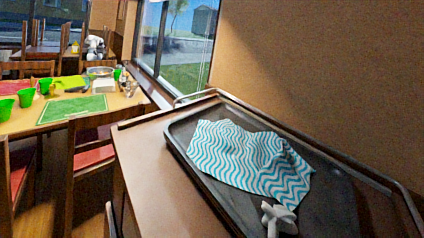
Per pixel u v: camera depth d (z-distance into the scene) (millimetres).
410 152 306
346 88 407
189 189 282
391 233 234
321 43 465
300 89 500
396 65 338
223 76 775
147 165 321
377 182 324
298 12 526
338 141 407
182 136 411
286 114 526
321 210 253
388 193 305
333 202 269
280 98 548
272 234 203
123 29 2611
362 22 393
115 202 397
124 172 296
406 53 327
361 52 390
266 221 219
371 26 378
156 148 374
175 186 284
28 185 781
